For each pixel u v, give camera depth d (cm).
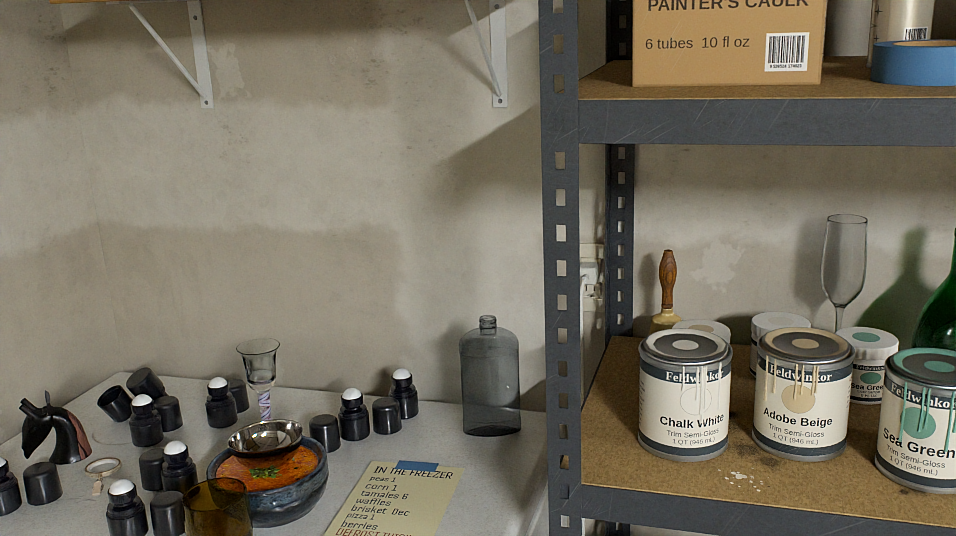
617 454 106.2
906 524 90.8
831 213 128.6
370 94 143.3
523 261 144.4
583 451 107.2
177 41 150.4
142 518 113.6
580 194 138.4
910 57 86.1
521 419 141.5
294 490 113.4
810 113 81.7
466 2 119.0
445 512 117.3
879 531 91.8
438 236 147.4
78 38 155.7
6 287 146.5
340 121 146.3
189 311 166.6
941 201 123.9
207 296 164.4
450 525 114.4
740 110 83.4
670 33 92.5
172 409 141.9
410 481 124.5
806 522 93.8
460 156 142.1
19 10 146.4
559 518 102.1
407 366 156.6
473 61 136.9
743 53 91.3
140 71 154.2
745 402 117.8
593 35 130.6
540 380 150.0
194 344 168.6
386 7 138.3
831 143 81.9
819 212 129.0
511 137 138.8
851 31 120.8
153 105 155.5
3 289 146.0
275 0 143.2
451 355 153.4
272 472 118.3
